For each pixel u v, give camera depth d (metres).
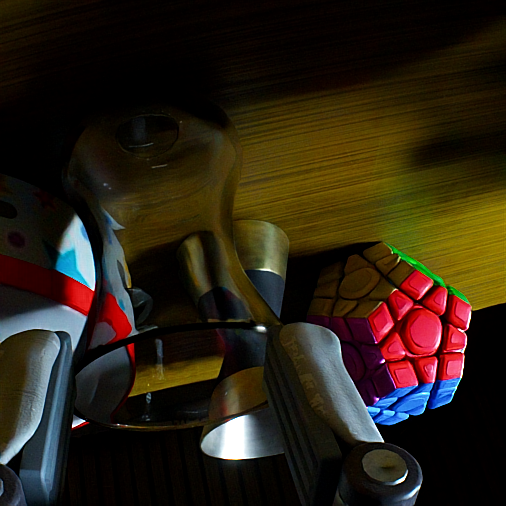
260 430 0.243
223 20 0.169
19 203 0.194
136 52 0.171
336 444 0.090
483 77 0.207
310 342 0.111
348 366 0.254
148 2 0.159
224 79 0.186
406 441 2.072
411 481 0.083
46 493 0.082
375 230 0.271
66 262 0.199
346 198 0.248
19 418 0.088
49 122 0.185
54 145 0.193
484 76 0.206
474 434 2.058
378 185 0.245
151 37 0.168
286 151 0.219
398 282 0.249
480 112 0.221
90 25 0.160
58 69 0.170
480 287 0.342
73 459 2.134
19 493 0.076
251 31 0.174
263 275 0.241
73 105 0.182
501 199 0.272
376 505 0.081
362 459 0.086
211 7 0.164
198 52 0.176
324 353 0.110
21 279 0.176
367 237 0.275
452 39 0.190
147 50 0.172
